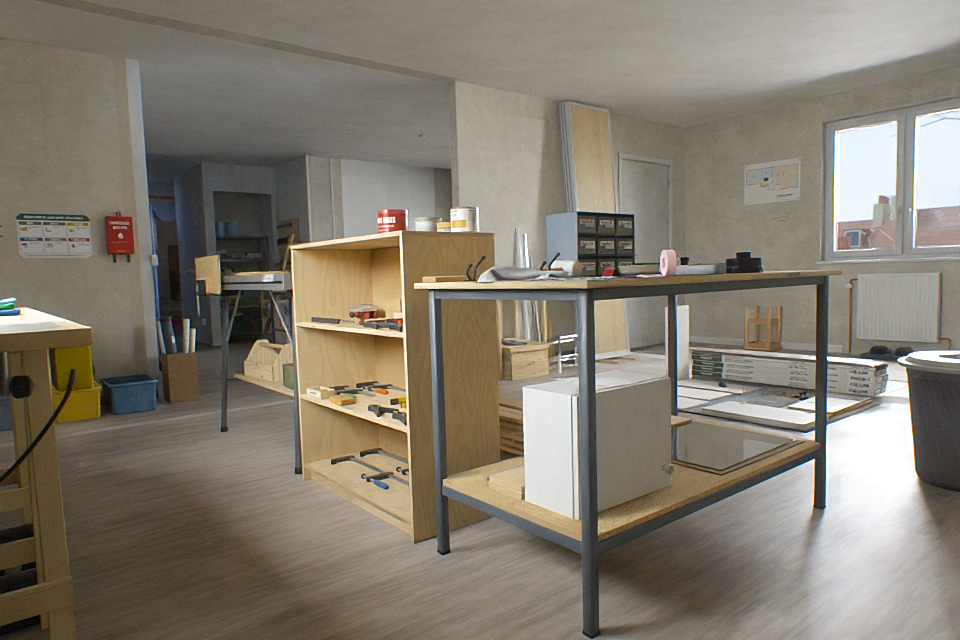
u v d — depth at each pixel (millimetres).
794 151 6434
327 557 1996
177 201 9691
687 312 4872
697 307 7423
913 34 4582
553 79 5395
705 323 7357
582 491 1497
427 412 2089
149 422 4024
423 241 2050
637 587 1749
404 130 7109
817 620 1560
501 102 5658
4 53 4153
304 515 2358
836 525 2124
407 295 2021
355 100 5852
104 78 4508
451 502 2167
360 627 1590
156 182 10219
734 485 1893
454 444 2164
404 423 2109
